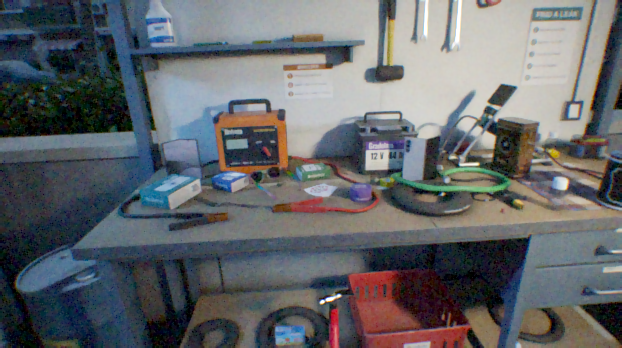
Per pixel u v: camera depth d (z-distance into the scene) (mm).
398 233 869
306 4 1249
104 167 1457
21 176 1450
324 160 1428
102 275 915
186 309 1686
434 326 1409
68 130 1988
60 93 1949
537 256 973
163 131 1386
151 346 1567
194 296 1647
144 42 1264
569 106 1432
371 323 1438
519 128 1101
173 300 1634
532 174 1189
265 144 1224
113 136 1570
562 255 984
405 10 1275
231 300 1609
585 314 1441
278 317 1474
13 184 1461
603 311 1728
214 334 1417
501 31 1320
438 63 1350
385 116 1415
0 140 1575
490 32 1319
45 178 1460
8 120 1885
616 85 1376
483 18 1299
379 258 1701
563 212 923
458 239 941
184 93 1338
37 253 1587
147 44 1267
